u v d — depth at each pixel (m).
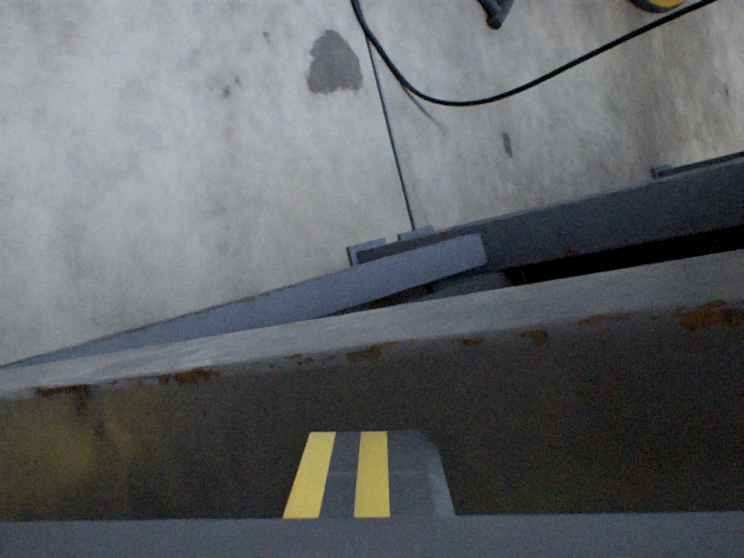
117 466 0.209
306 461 0.096
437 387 0.135
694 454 0.109
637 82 1.690
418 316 0.169
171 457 0.192
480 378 0.129
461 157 1.314
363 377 0.146
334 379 0.151
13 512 0.258
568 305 0.132
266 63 1.088
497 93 1.392
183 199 0.984
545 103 1.476
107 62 0.943
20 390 0.240
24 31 0.886
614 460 0.117
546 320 0.123
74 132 0.908
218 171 1.020
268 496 0.171
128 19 0.967
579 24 1.578
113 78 0.945
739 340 0.102
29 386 0.239
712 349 0.105
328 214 1.124
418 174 1.246
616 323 0.113
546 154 1.460
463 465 0.135
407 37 1.267
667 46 1.789
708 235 0.864
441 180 1.277
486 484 0.133
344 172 1.152
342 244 1.134
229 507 0.181
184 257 0.976
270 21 1.101
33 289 0.858
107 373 0.217
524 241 0.961
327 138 1.140
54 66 0.902
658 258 0.904
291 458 0.164
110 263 0.916
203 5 1.036
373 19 1.225
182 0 1.017
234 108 1.047
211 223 1.005
